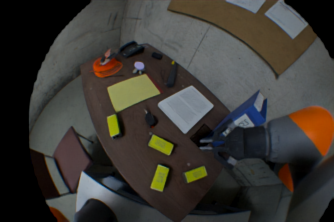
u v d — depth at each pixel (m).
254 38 0.310
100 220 0.162
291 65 0.260
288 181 0.183
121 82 0.470
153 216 0.363
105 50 1.072
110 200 0.310
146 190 0.326
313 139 0.068
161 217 0.375
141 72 0.569
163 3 0.362
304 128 0.087
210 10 0.302
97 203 0.243
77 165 0.352
